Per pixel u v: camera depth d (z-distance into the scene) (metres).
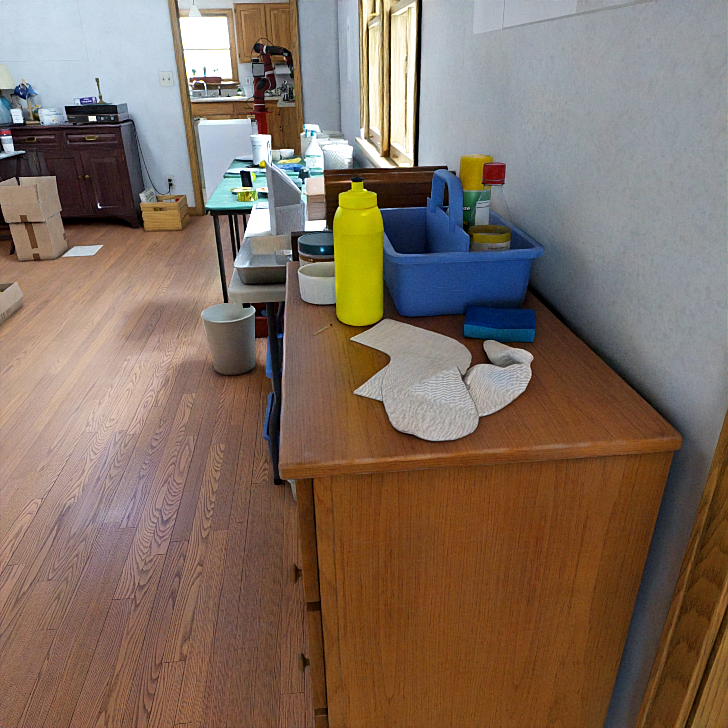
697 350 0.639
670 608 0.686
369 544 0.674
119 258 4.600
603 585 0.741
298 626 1.533
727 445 0.577
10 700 1.365
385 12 2.676
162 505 1.970
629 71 0.737
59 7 5.051
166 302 3.704
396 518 0.661
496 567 0.709
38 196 4.356
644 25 0.700
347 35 4.473
